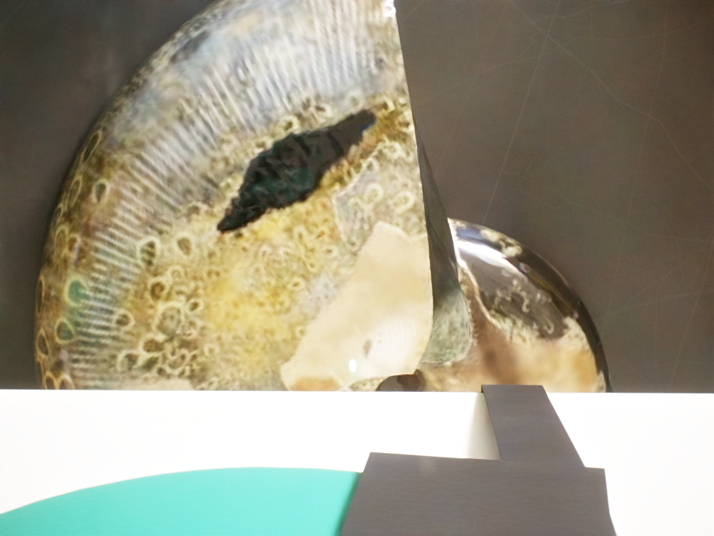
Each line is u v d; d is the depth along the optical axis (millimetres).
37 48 316
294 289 301
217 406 180
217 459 161
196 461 160
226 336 303
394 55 297
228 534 82
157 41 318
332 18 300
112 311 305
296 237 299
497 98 325
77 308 308
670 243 331
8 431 171
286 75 299
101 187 306
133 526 85
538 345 319
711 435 168
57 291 311
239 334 303
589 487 88
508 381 318
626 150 328
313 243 299
